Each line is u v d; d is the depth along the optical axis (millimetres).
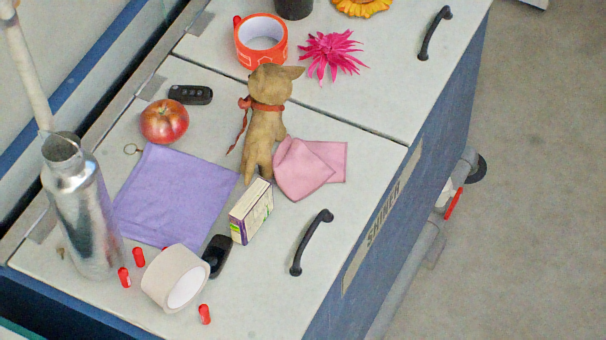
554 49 2968
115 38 1942
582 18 3033
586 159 2750
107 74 1959
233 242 1661
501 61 2946
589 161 2746
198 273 1605
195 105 1831
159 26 2076
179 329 1585
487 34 3004
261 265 1646
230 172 1740
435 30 1923
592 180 2711
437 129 2051
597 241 2607
